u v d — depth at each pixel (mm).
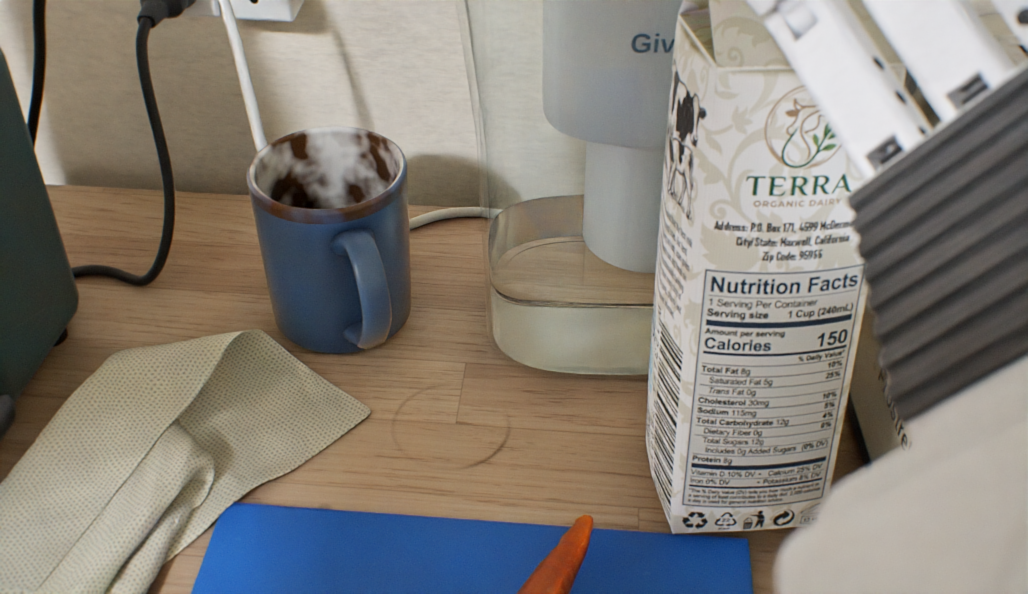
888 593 110
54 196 698
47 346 564
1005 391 167
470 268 648
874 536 115
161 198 698
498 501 514
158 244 661
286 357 582
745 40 384
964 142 197
